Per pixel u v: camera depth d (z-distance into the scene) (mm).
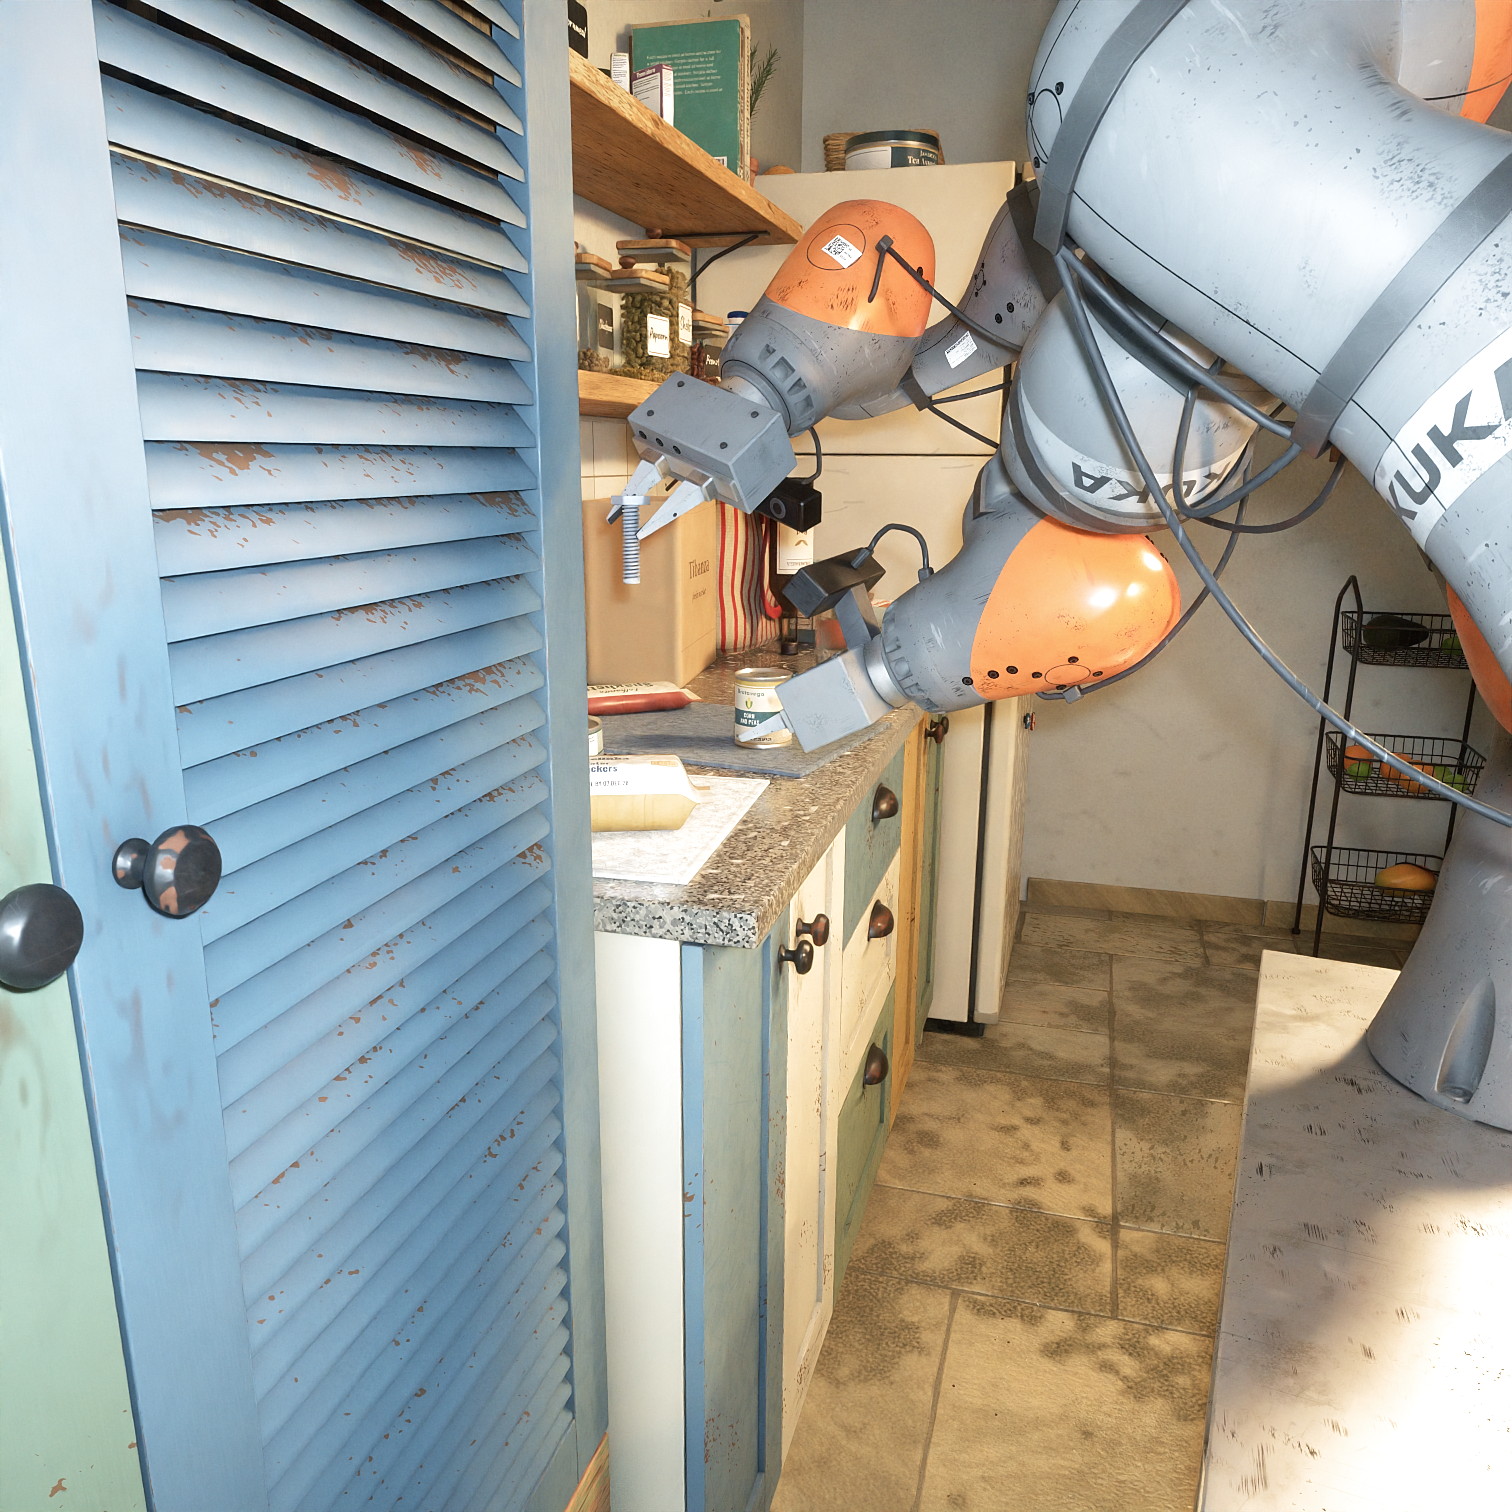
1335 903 3227
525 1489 886
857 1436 1561
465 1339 778
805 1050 1371
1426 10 451
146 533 458
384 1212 665
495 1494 845
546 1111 867
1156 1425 1582
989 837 2500
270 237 518
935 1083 2443
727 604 2054
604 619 1776
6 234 391
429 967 705
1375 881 3062
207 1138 517
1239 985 2909
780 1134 1241
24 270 399
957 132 3029
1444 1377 676
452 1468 774
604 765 1066
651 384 1589
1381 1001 1146
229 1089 533
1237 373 603
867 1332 1747
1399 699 3063
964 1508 1455
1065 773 3343
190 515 501
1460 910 966
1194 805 3267
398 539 629
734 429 940
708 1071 968
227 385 518
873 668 915
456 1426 775
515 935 815
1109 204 473
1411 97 425
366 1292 664
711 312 2397
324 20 541
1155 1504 1463
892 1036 2011
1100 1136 2256
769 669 1435
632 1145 988
